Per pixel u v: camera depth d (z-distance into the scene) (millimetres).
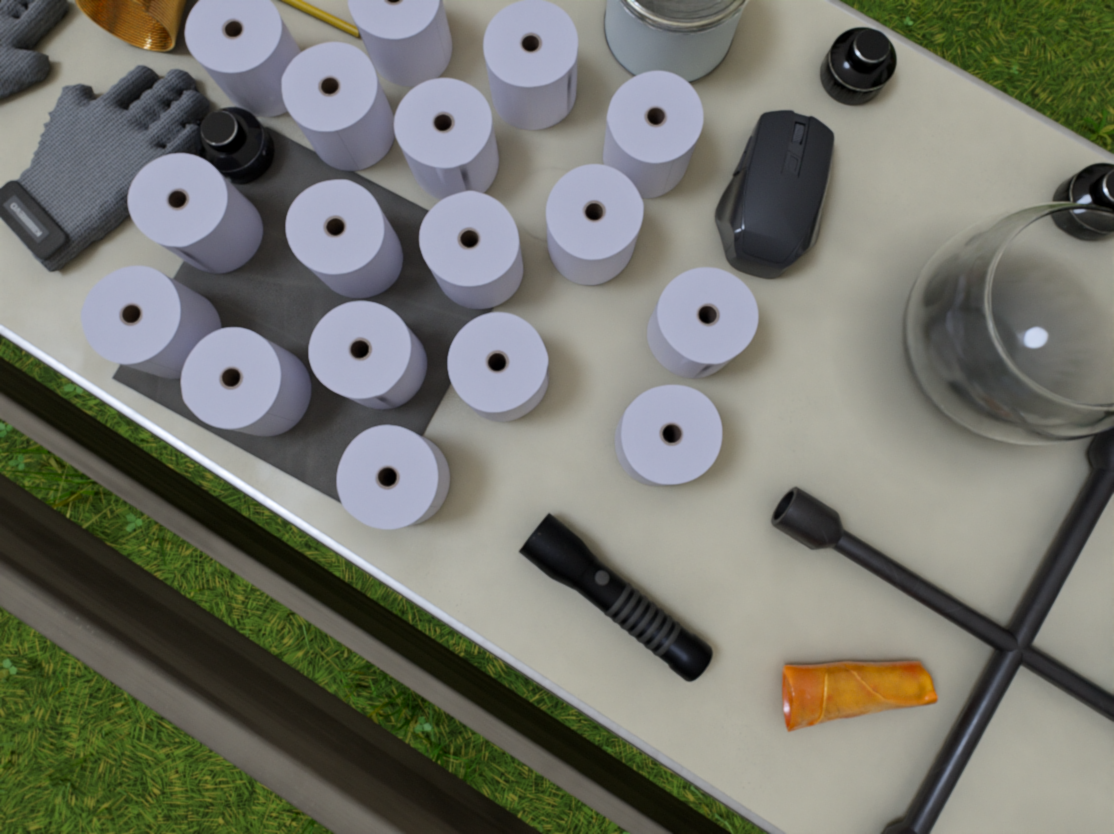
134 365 467
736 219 499
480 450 514
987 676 478
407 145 480
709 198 535
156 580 521
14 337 523
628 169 499
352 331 464
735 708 493
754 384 519
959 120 542
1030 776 487
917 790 486
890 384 519
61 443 706
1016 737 490
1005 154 539
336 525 508
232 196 483
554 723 768
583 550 479
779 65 548
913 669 477
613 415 517
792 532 482
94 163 519
